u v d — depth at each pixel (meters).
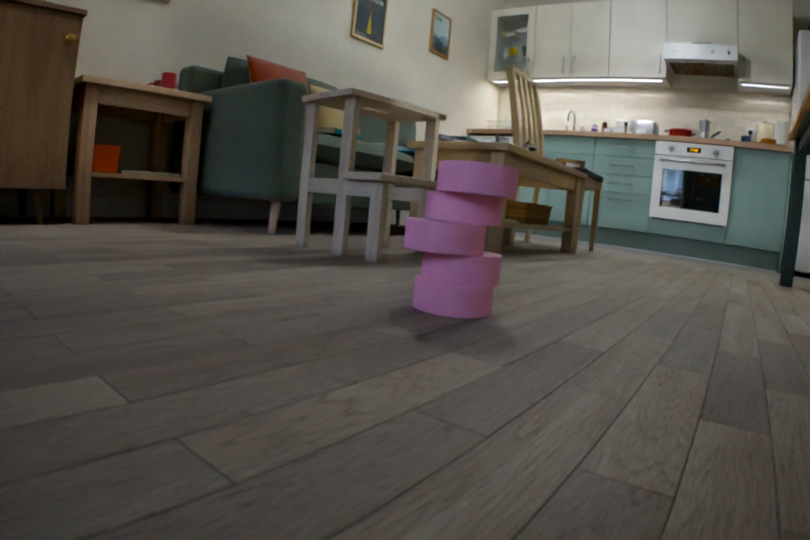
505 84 4.807
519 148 1.828
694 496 0.288
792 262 2.000
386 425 0.378
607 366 0.580
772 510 0.265
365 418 0.388
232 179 2.017
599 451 0.355
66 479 0.246
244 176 1.965
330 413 0.390
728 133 3.686
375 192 1.355
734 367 0.605
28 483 0.234
